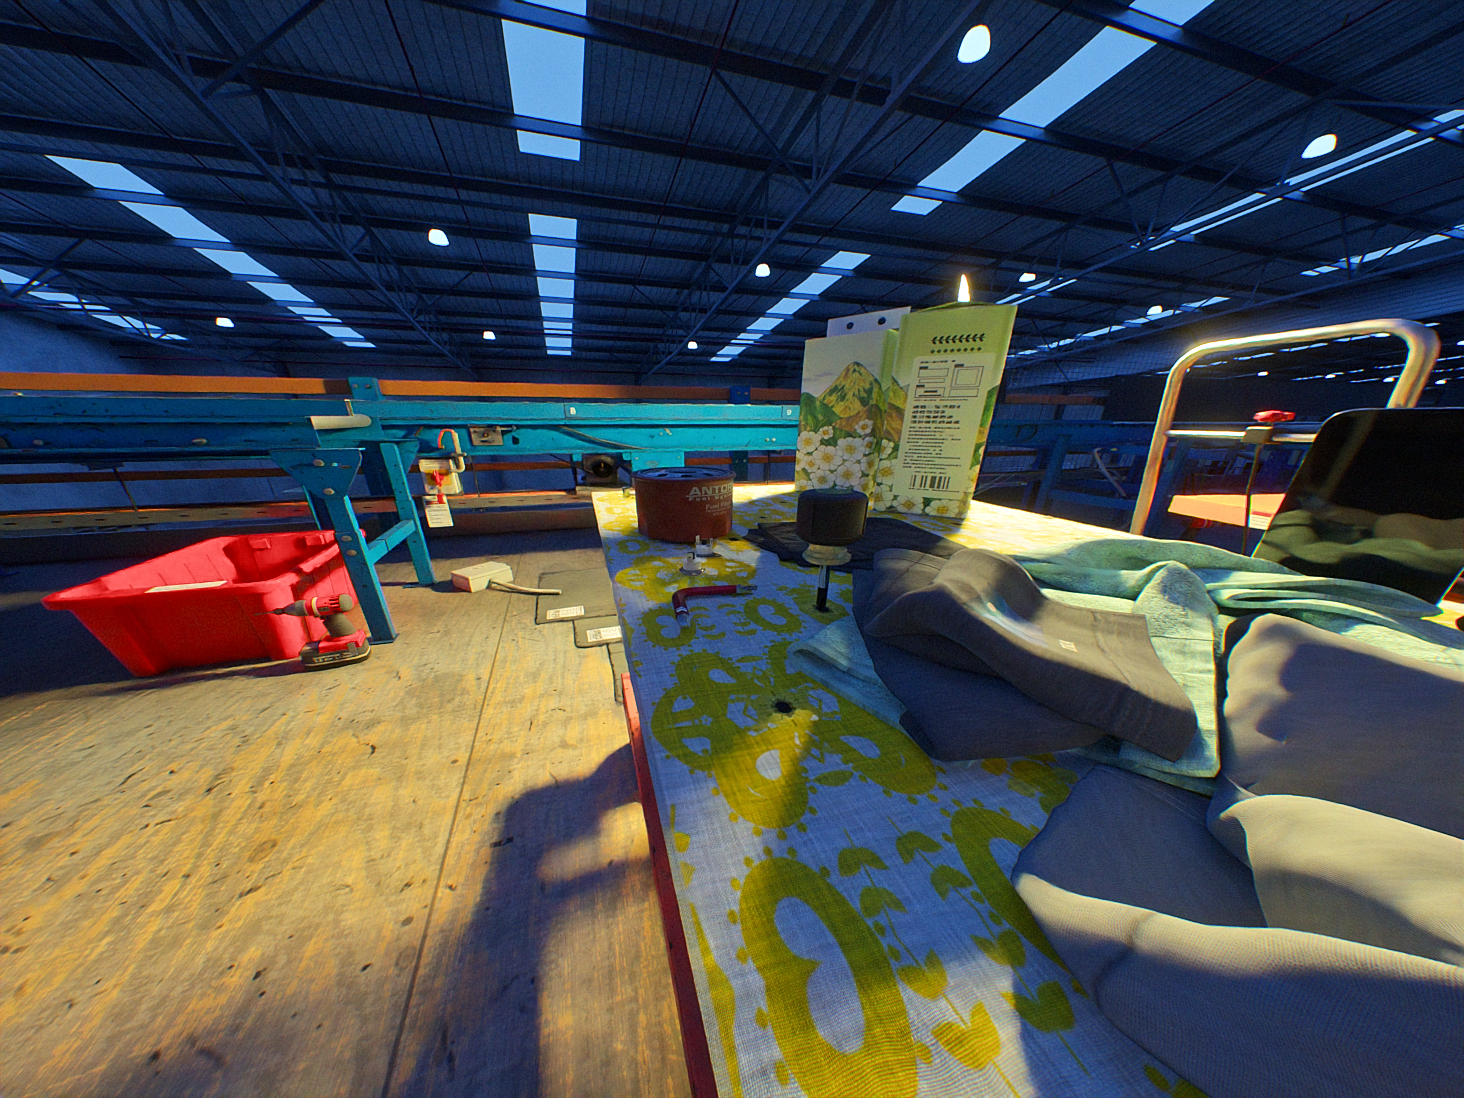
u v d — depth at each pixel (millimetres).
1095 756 168
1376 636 210
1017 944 109
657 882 470
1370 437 277
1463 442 253
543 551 2180
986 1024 95
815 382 697
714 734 181
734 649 248
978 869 127
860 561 388
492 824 722
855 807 148
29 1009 495
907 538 449
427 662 1195
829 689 212
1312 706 154
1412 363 716
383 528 2137
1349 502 288
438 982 520
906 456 569
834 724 187
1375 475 278
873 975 103
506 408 1626
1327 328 802
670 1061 457
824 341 668
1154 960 88
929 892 121
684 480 412
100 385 1806
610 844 689
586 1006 499
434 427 1608
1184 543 320
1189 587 242
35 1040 471
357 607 1536
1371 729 150
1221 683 195
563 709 1005
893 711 190
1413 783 142
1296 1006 76
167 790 785
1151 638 210
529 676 1132
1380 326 741
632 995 509
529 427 1697
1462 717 148
